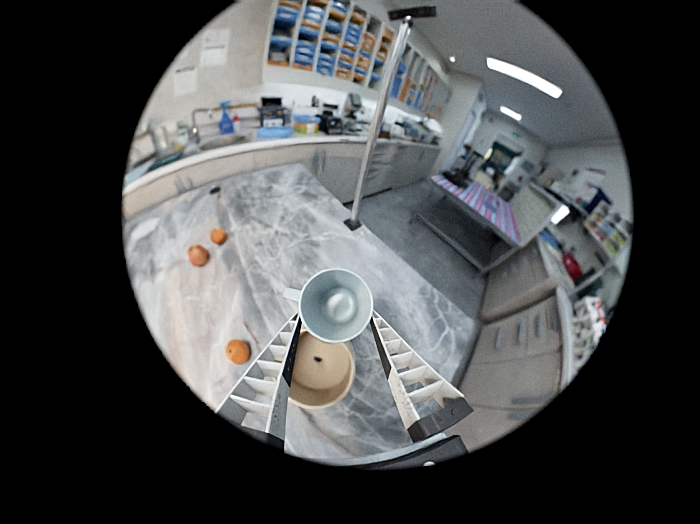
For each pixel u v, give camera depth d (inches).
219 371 4.25
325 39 25.60
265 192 22.96
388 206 83.73
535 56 20.46
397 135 75.39
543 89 34.92
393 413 6.24
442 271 57.71
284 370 2.16
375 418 5.71
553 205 31.17
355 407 6.35
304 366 7.60
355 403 6.66
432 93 78.40
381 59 42.05
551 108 44.04
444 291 50.14
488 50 37.21
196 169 17.67
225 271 11.35
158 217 9.32
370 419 5.58
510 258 48.83
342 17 21.68
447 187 57.41
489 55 40.72
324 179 50.45
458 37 38.72
